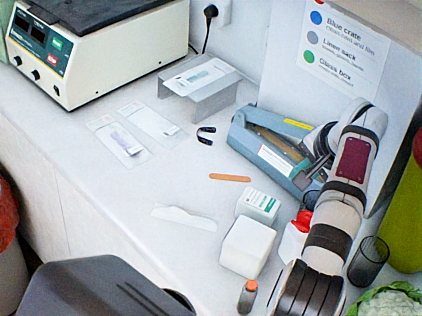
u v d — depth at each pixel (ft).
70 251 5.451
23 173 5.458
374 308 2.487
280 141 3.690
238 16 4.263
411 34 1.286
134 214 3.653
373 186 3.265
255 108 3.750
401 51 2.530
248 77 4.593
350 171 1.689
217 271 3.298
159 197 3.738
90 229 4.516
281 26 3.262
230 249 3.132
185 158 3.974
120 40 4.144
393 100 2.766
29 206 5.972
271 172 3.720
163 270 3.361
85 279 0.791
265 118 3.602
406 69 2.563
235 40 4.471
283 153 3.612
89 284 0.782
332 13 2.825
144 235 3.529
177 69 4.340
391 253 3.117
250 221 3.198
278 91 3.639
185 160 3.961
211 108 4.210
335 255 1.496
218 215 3.593
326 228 1.531
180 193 3.748
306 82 3.347
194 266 3.338
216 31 4.620
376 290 2.618
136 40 4.253
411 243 2.906
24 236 7.099
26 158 5.077
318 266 1.490
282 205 3.607
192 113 4.316
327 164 2.243
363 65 2.835
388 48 2.600
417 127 2.946
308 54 3.190
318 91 3.293
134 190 3.798
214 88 4.139
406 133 2.817
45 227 5.834
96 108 4.439
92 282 0.792
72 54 3.979
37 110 4.482
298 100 3.508
